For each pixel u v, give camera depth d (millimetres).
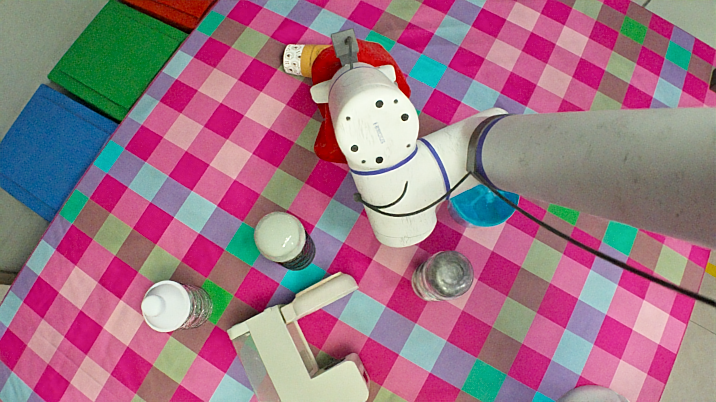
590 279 770
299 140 851
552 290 766
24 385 725
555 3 940
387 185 530
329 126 804
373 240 796
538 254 785
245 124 862
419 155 544
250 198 820
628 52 904
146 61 1121
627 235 792
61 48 1190
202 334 753
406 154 480
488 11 933
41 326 756
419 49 906
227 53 909
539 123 397
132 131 863
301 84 885
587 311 755
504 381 725
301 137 853
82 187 831
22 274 783
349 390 630
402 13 932
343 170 833
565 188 347
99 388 726
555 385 721
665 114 261
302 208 814
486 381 726
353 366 638
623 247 785
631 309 753
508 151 429
